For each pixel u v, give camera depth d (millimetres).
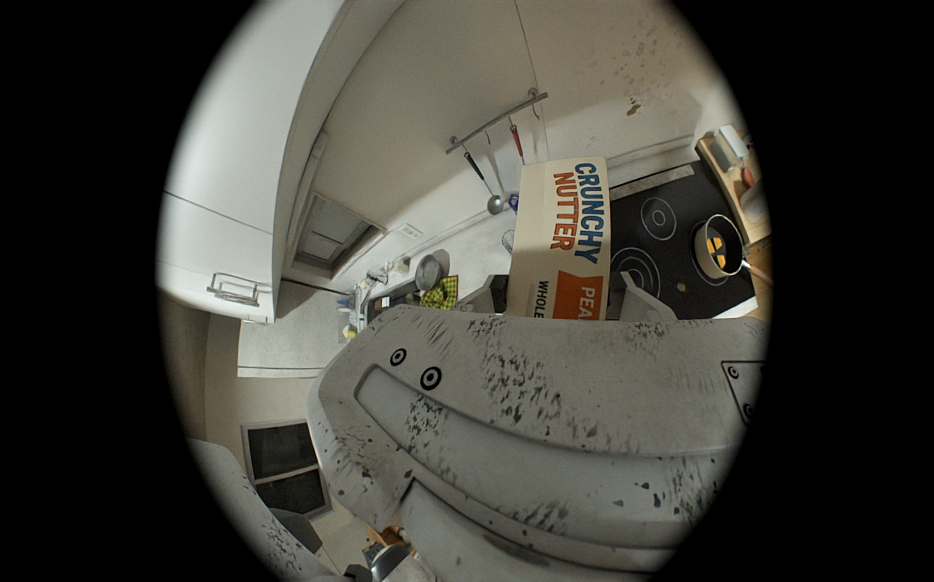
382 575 117
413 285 1128
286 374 868
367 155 427
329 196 519
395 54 225
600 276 74
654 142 360
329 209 655
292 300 1041
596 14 135
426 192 617
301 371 985
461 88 315
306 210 526
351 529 1018
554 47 220
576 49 211
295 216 454
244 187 84
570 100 325
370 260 1025
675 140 308
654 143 363
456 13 176
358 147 395
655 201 391
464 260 821
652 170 402
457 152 482
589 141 430
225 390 591
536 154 499
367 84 262
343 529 977
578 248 84
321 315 1261
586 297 78
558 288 88
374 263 1071
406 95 310
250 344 669
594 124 373
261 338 755
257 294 302
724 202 218
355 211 628
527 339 53
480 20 189
